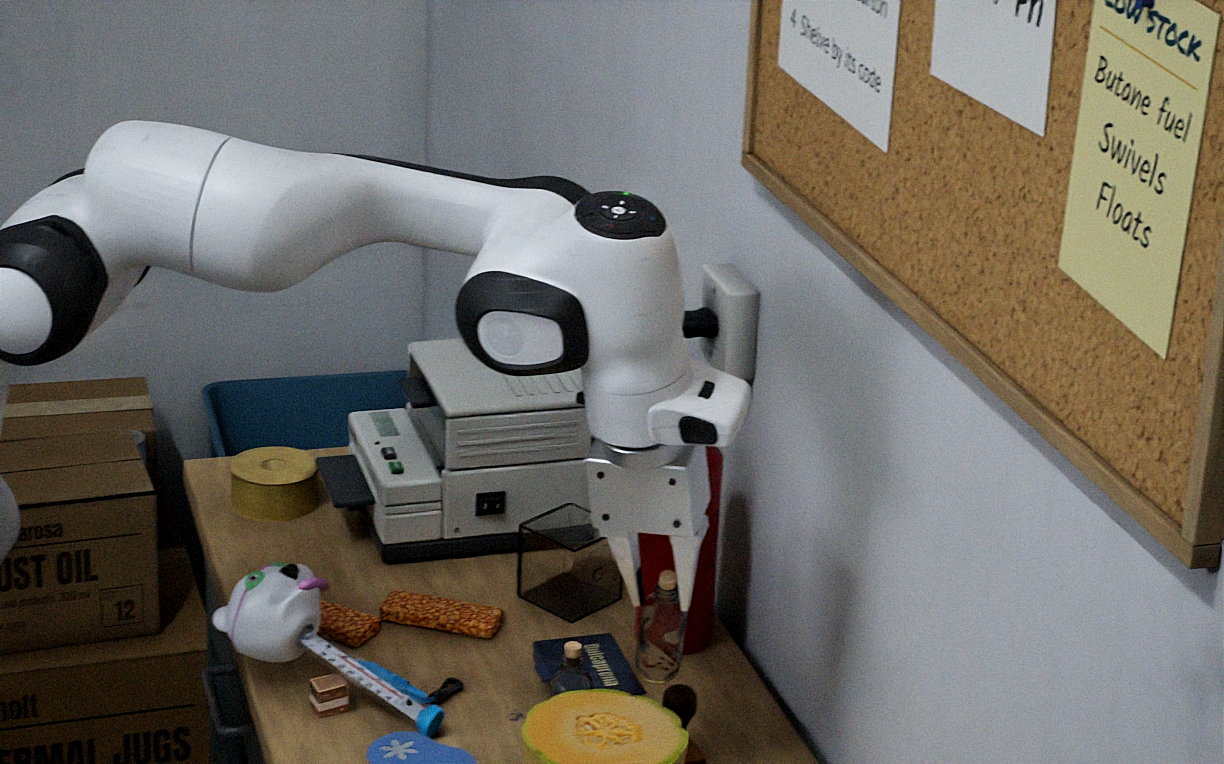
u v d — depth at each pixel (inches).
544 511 96.24
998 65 65.39
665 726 78.50
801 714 85.76
